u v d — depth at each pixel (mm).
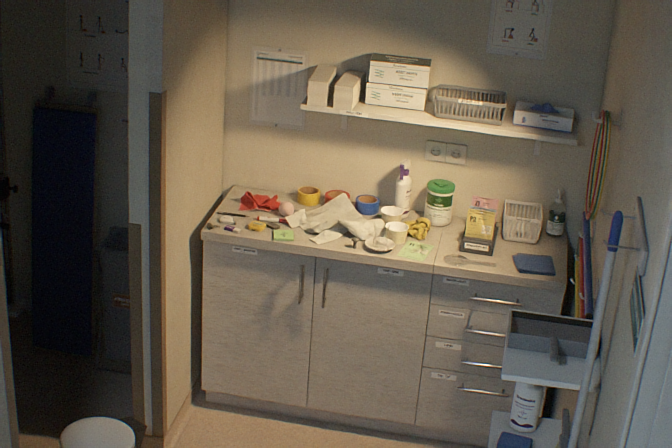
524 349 3004
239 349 4481
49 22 4546
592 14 4123
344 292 4287
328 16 4321
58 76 4638
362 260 4184
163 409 4240
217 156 4547
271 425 4573
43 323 4881
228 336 4466
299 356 4441
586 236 3731
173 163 3959
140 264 3991
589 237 3729
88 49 4558
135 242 3958
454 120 4203
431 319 4264
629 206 2804
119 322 4737
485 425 4411
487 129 4154
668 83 2343
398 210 4444
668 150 2223
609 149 3255
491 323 4223
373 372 4407
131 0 3598
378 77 4243
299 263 4273
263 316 4397
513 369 2911
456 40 4265
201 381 4775
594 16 4125
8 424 2799
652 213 2345
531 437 3245
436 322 4265
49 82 4657
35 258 4796
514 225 4494
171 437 4403
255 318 4408
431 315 4257
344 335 4363
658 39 2611
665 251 2032
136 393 4228
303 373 4470
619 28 3773
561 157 4373
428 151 4457
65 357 4918
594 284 3485
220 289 4385
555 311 4154
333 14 4314
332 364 4427
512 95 4310
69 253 4758
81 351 4885
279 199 4581
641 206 2537
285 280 4314
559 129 4171
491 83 4307
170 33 3706
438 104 4297
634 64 3121
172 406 4371
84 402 4611
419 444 4521
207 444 4418
